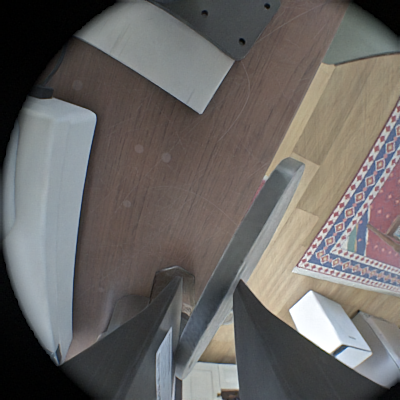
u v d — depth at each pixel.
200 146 0.228
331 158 1.089
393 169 1.177
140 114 0.204
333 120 0.999
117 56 0.166
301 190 1.145
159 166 0.230
